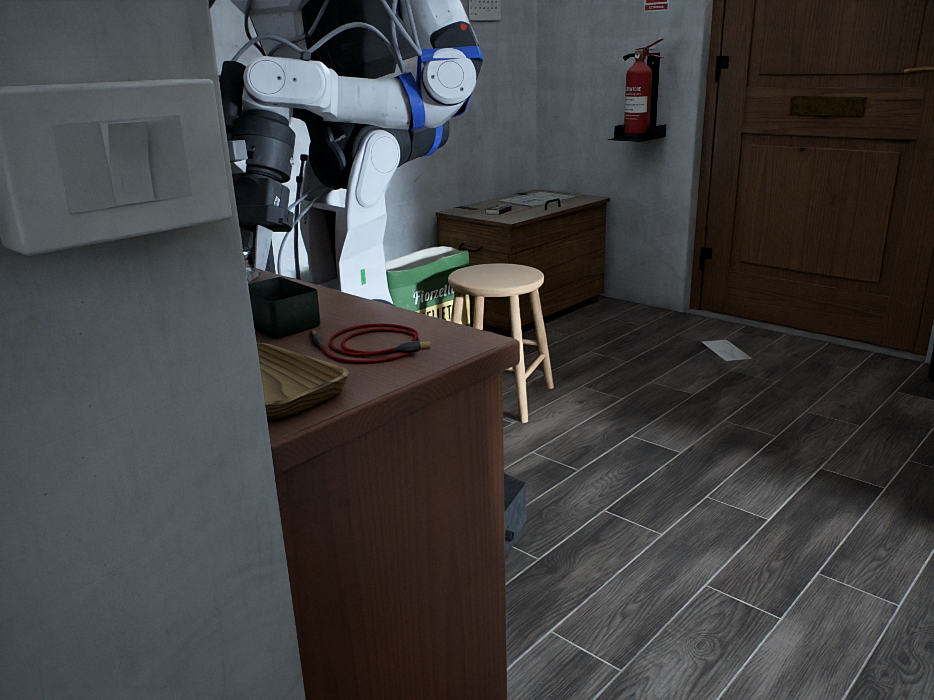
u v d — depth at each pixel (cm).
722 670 154.7
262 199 109.2
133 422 49.0
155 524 51.6
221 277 51.5
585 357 312.7
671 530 199.5
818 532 197.1
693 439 245.2
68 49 41.9
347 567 76.8
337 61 130.9
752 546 192.3
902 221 295.1
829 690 149.3
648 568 185.3
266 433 57.3
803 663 155.9
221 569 56.4
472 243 333.5
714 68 326.2
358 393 74.7
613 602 174.4
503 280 256.1
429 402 78.5
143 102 41.9
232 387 53.8
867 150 297.4
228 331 52.7
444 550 87.7
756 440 243.4
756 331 335.1
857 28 287.5
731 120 327.9
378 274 154.0
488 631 98.2
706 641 162.2
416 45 112.1
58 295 44.2
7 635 46.4
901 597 173.5
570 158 379.9
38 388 44.4
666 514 206.4
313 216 151.1
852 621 166.7
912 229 293.6
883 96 287.7
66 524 47.2
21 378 43.6
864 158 298.1
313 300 91.6
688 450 238.6
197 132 44.5
